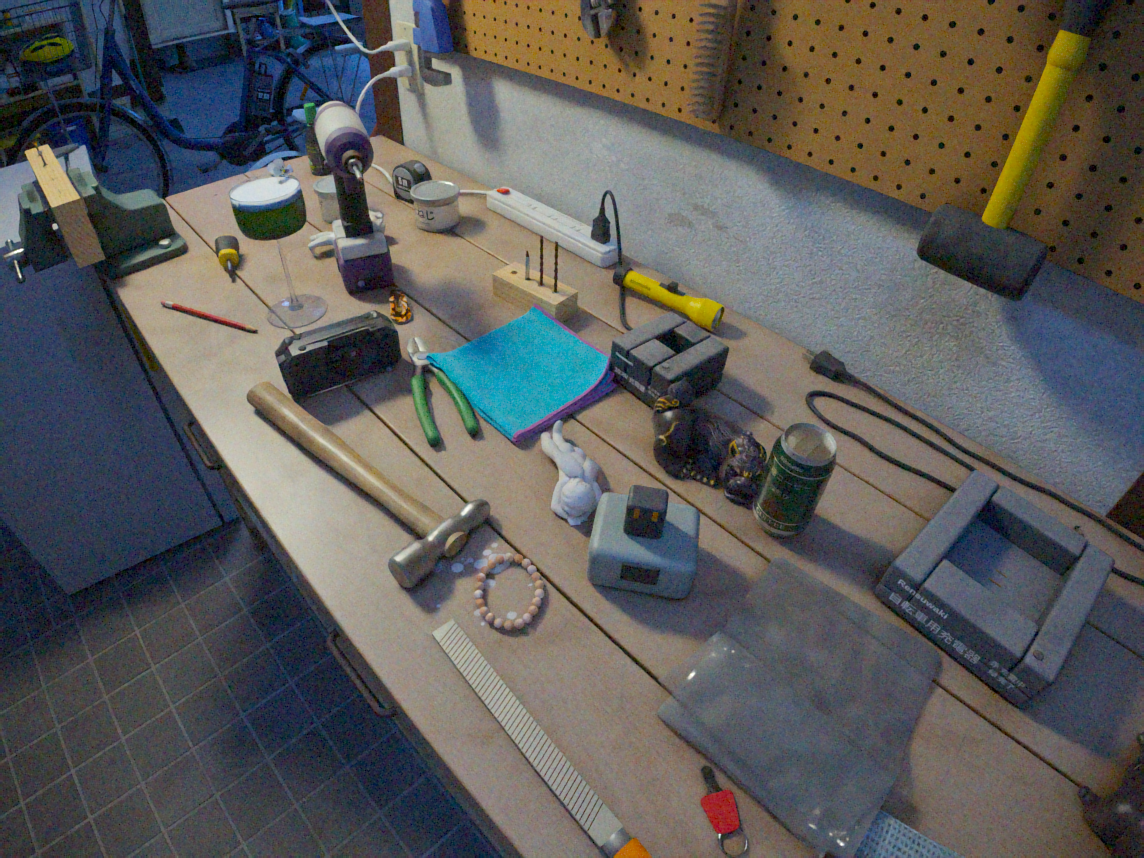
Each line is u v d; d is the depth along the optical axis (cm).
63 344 108.3
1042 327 57.4
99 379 116.3
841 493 60.6
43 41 202.6
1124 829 34.6
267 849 103.5
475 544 54.5
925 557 48.8
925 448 65.7
